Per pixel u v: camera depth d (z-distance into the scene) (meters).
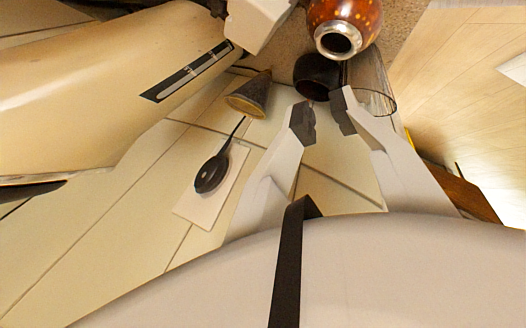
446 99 1.423
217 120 0.332
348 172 0.243
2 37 0.254
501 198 2.322
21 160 0.129
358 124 0.054
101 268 0.226
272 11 0.110
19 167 0.129
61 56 0.146
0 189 0.127
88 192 0.282
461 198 1.898
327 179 0.238
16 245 0.261
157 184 0.268
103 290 0.216
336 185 0.233
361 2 0.113
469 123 1.549
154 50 0.170
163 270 0.213
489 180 2.135
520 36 0.933
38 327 0.215
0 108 0.127
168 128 0.336
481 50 1.031
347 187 0.233
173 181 0.266
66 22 0.278
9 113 0.127
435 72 1.248
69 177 0.147
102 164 0.170
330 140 0.277
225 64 0.245
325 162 0.253
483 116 1.429
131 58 0.159
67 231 0.257
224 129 0.314
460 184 1.973
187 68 0.187
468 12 0.900
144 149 0.312
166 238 0.227
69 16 0.280
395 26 0.182
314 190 0.231
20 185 0.134
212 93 0.395
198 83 0.208
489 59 1.060
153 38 0.174
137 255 0.225
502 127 1.450
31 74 0.137
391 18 0.177
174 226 0.232
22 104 0.130
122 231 0.242
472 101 1.348
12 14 0.254
